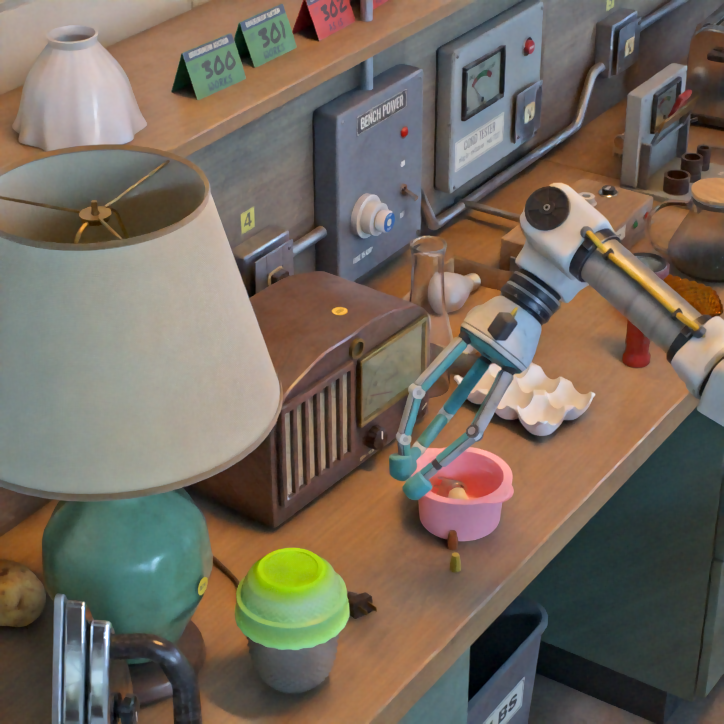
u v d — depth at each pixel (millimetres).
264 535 2032
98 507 1690
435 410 2268
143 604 1694
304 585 1715
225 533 2036
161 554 1687
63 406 1503
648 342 2348
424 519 2029
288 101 2146
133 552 1679
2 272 1493
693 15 3367
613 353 2393
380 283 2574
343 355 2030
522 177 2898
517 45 2706
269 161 2277
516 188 2860
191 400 1532
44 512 2074
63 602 1569
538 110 2811
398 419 2184
